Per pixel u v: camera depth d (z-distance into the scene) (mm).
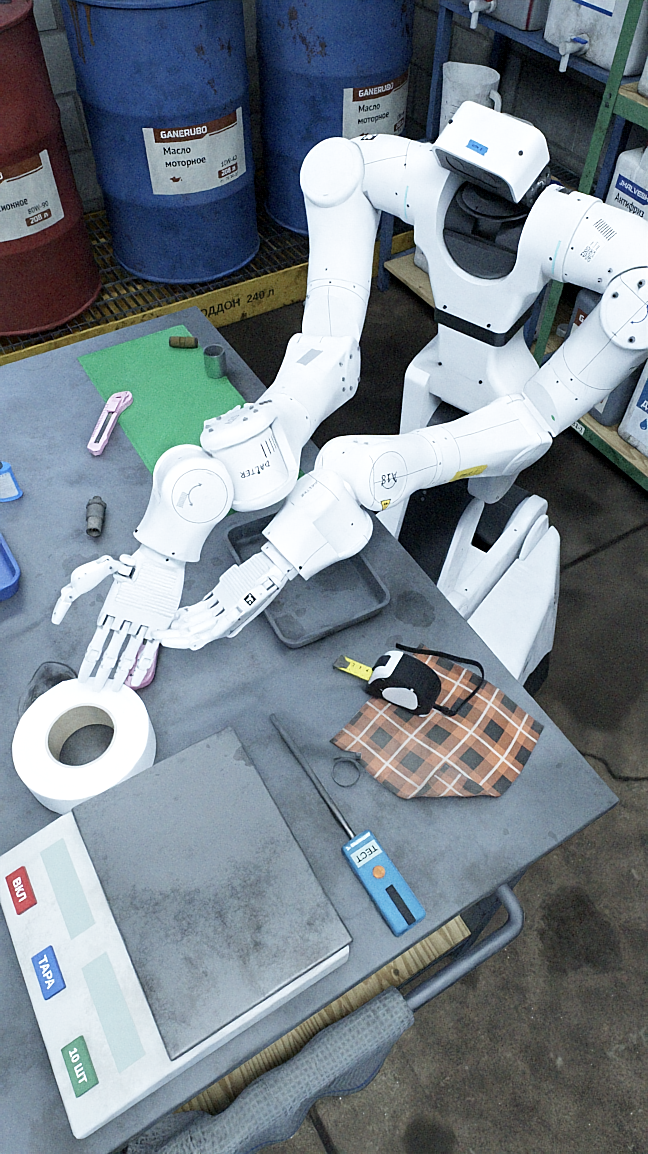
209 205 2634
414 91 3131
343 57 2557
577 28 2053
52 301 2586
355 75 2600
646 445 2282
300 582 1085
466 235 1012
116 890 761
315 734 942
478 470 1045
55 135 2336
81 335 2642
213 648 1018
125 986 721
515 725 952
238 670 997
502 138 870
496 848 858
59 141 2373
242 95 2495
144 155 2475
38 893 783
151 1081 677
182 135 2435
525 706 970
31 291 2519
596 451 2527
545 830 871
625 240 883
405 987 1529
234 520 1163
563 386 1019
